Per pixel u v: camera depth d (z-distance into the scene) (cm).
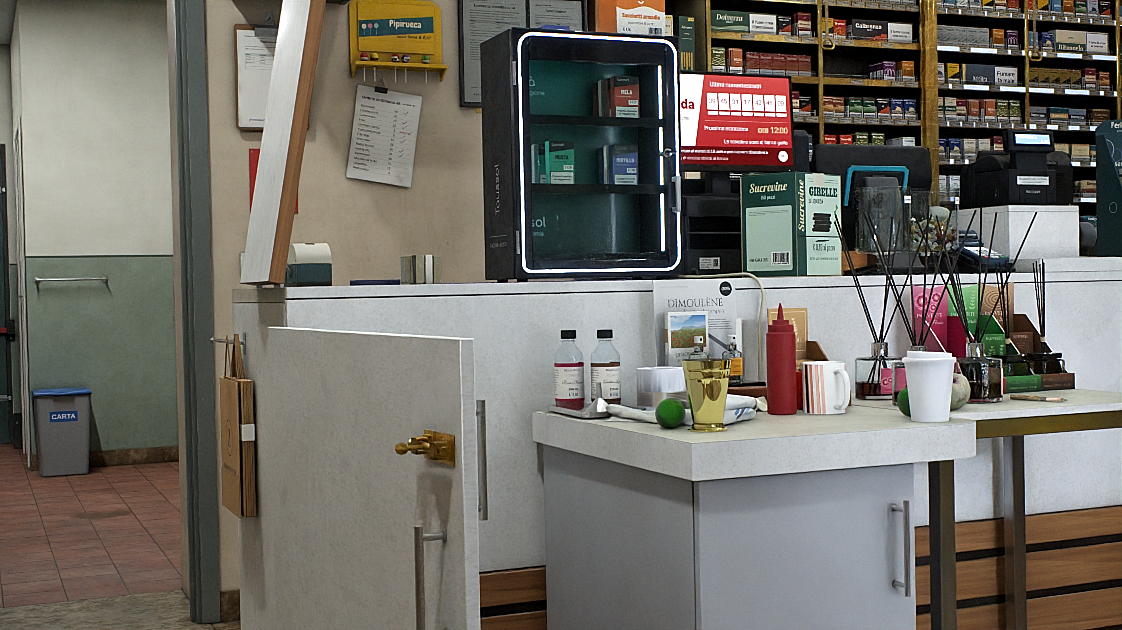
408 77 450.4
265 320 282.9
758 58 505.6
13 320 975.7
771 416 258.0
